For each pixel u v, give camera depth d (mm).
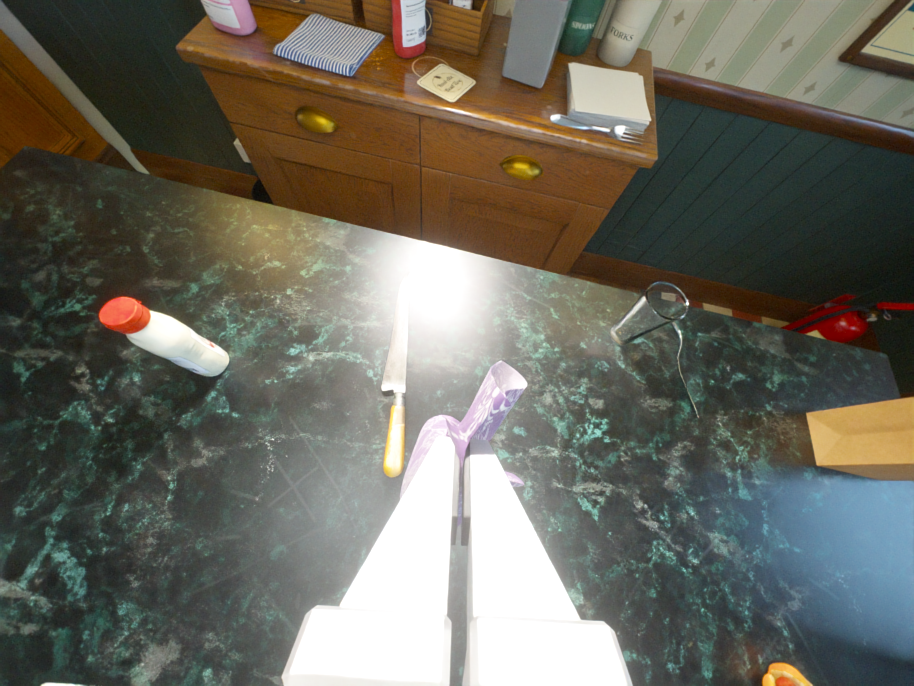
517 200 855
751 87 874
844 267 1333
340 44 710
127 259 629
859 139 921
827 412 605
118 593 441
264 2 736
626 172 727
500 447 561
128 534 467
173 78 1177
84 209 662
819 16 736
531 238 970
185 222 672
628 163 694
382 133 760
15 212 645
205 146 1432
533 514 527
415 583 71
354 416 558
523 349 635
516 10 618
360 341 610
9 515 462
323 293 641
